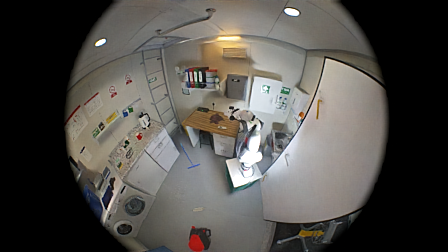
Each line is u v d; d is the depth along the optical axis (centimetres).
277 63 108.3
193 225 76.5
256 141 72.0
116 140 74.9
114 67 50.2
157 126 127.5
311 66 75.6
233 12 36.5
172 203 101.4
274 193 87.3
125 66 69.3
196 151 199.9
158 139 118.0
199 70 120.3
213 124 158.8
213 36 106.8
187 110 217.0
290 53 91.7
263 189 122.2
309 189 38.8
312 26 21.1
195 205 107.6
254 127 73.8
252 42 100.8
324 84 36.9
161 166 127.9
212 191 132.3
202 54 129.7
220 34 100.9
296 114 106.6
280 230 59.5
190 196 119.7
